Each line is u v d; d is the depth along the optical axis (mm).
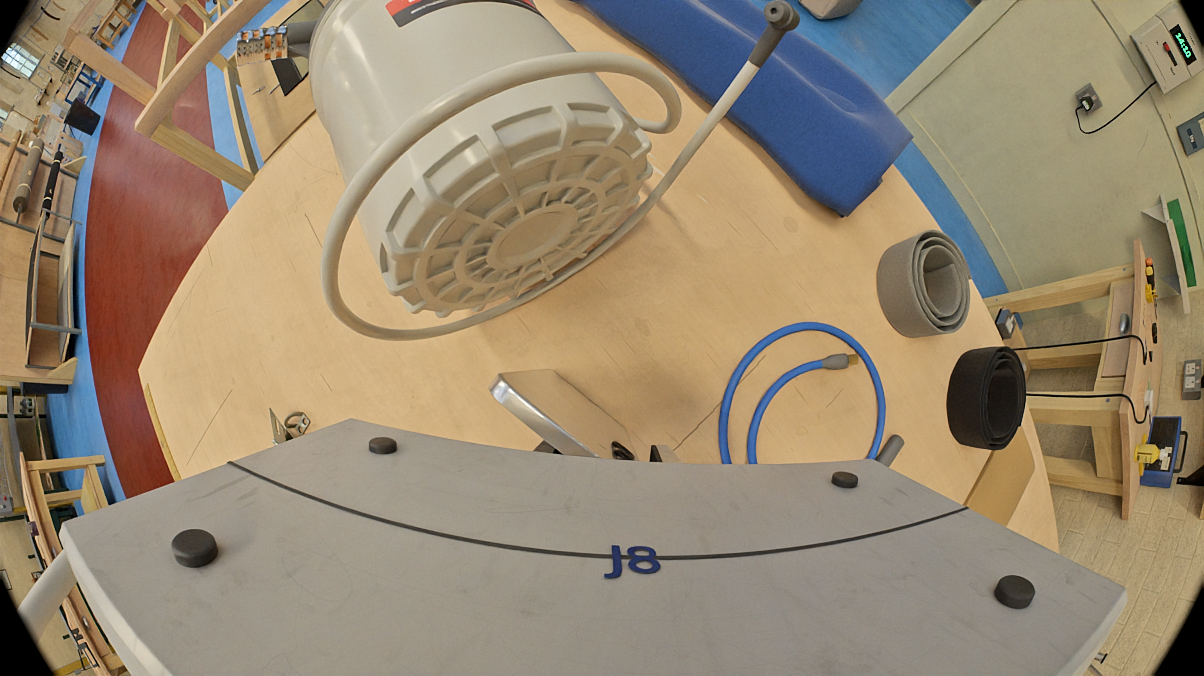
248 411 280
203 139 1256
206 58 480
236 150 1239
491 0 146
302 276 300
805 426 291
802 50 292
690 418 291
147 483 975
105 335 1075
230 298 295
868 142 252
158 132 483
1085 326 750
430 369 292
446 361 293
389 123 127
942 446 288
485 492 55
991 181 1023
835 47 1356
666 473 71
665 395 293
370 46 133
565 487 62
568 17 344
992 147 925
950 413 286
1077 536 366
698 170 319
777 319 302
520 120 127
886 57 1371
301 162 317
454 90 89
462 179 125
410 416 286
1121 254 495
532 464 70
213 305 294
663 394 293
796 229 314
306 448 55
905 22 1445
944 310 271
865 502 54
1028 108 661
